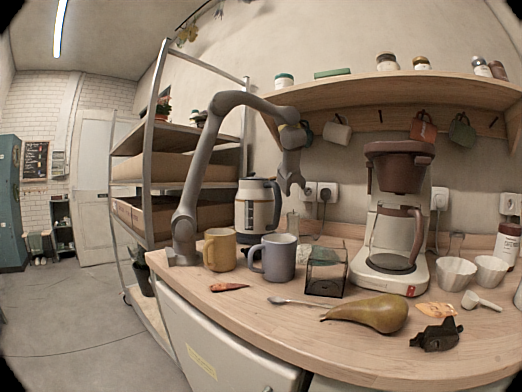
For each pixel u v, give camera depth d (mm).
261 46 945
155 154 661
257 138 995
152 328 885
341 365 159
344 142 646
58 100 1442
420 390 86
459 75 261
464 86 285
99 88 2021
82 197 1680
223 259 428
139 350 803
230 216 1019
